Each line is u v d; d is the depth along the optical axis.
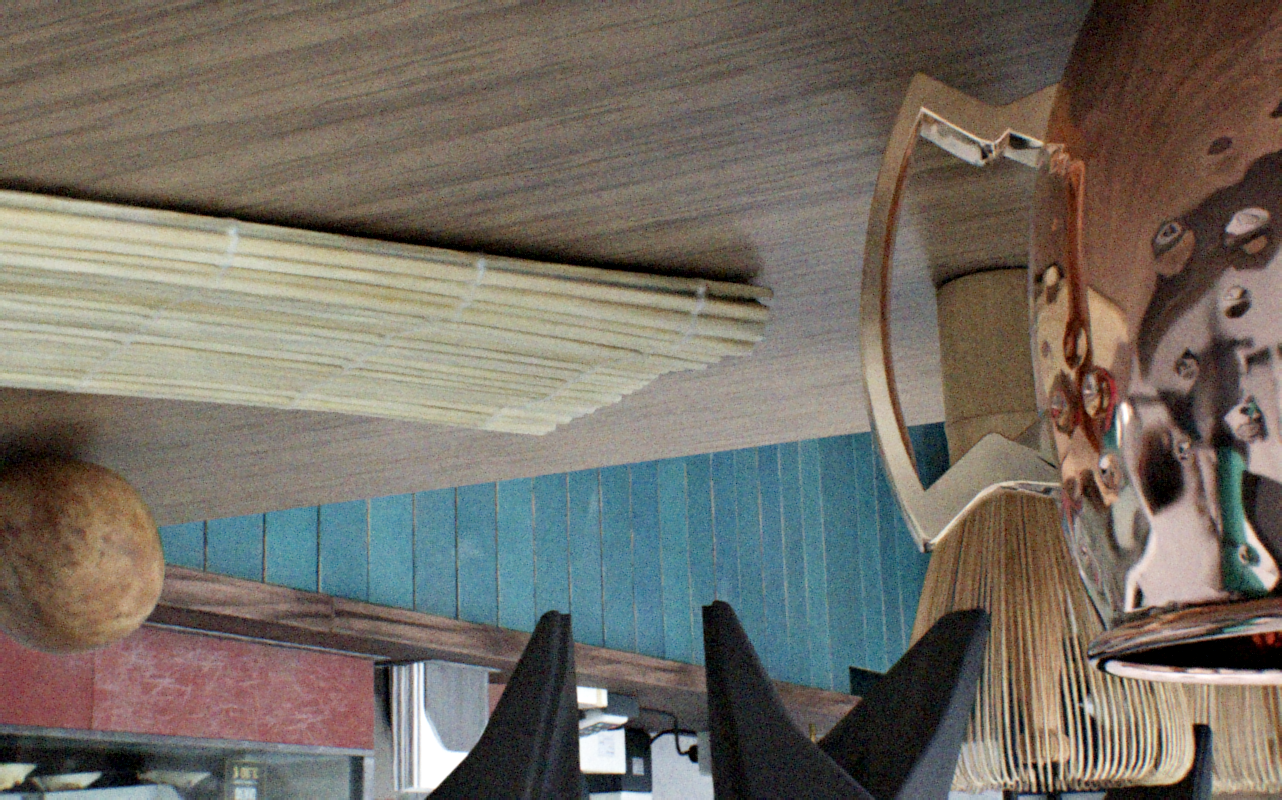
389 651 2.368
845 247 0.416
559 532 2.713
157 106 0.330
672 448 0.603
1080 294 0.258
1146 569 0.250
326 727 2.309
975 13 0.305
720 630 0.197
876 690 0.413
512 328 0.431
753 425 0.576
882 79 0.329
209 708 2.126
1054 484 0.267
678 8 0.300
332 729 2.319
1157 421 0.245
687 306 0.427
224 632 2.145
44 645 0.569
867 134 0.353
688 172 0.369
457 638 2.402
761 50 0.316
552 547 2.689
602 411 0.553
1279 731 0.458
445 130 0.344
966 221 0.402
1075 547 0.269
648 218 0.393
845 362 0.509
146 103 0.329
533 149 0.355
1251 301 0.236
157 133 0.341
